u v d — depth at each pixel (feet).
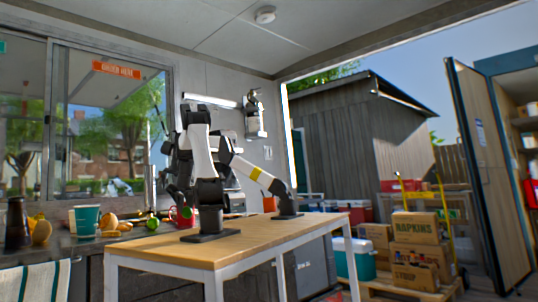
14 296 2.559
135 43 5.930
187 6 5.380
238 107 7.367
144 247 2.331
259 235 2.653
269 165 7.815
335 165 17.024
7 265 2.677
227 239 2.523
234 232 2.772
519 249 10.524
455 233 12.217
